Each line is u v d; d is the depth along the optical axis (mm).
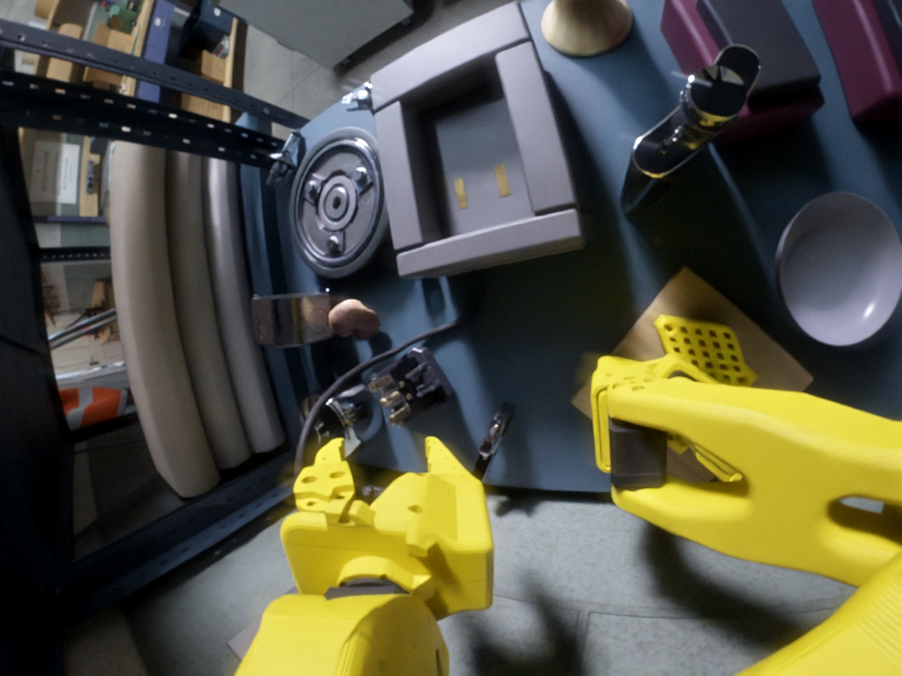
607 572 184
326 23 1020
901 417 122
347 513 75
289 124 438
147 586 174
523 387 276
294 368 417
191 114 260
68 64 904
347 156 304
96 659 87
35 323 453
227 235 385
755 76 94
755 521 65
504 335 278
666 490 105
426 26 1172
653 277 216
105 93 171
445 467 126
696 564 162
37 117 130
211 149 312
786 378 167
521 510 284
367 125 315
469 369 298
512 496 311
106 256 672
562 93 223
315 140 355
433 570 72
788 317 171
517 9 160
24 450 196
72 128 163
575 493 292
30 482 180
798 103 115
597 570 189
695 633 113
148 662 102
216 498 271
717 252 191
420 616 56
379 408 356
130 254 265
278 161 348
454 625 165
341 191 314
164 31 1171
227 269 383
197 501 256
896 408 125
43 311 493
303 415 337
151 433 302
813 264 155
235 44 1960
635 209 193
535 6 216
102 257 660
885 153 111
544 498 296
